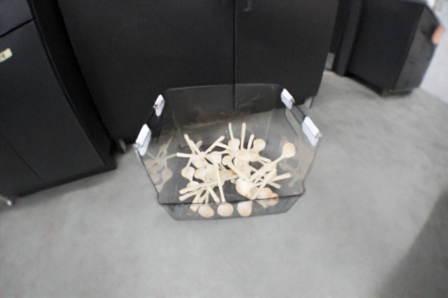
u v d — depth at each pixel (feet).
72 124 1.299
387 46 2.951
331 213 1.510
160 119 2.106
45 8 0.733
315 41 2.022
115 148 2.384
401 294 0.768
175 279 1.168
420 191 1.485
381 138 2.346
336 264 1.141
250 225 1.509
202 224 1.536
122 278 1.137
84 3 0.959
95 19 1.103
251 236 1.430
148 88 1.785
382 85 3.552
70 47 1.209
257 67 2.068
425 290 0.695
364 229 1.320
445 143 2.170
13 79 0.791
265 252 1.313
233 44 1.767
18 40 0.653
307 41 1.992
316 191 1.722
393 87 3.278
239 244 1.382
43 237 1.296
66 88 1.144
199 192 1.719
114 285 1.083
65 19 0.968
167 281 1.153
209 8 1.413
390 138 2.341
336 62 4.697
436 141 2.235
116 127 1.937
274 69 2.164
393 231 1.223
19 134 1.072
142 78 1.683
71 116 1.250
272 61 2.069
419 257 0.935
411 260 0.948
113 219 1.554
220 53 1.796
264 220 1.535
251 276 1.174
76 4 0.931
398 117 2.912
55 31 0.925
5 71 0.716
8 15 0.507
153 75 1.709
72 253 1.234
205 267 1.245
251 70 2.072
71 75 1.239
